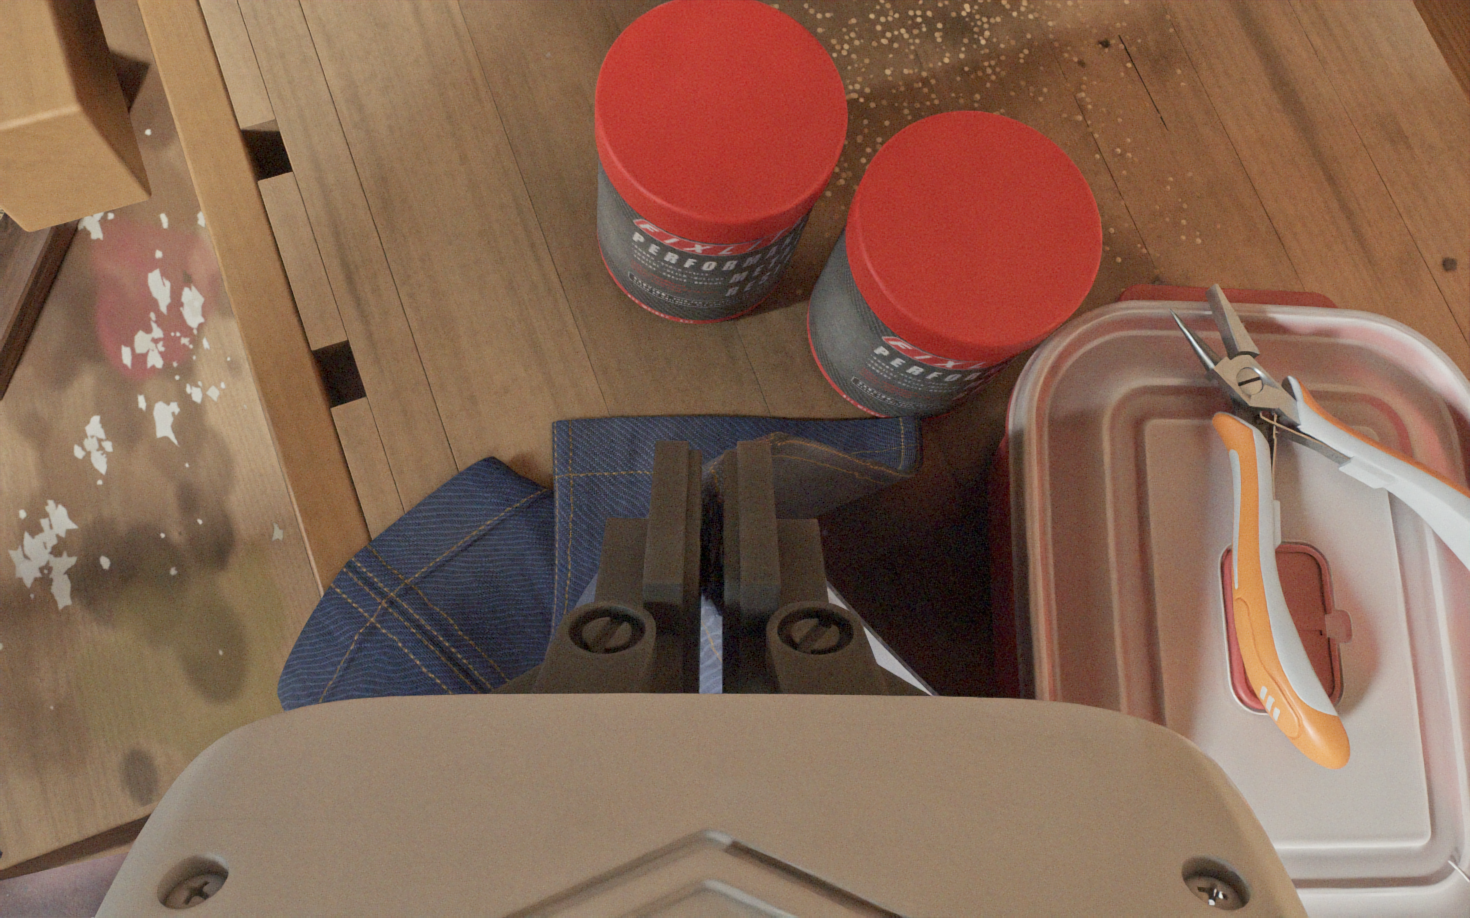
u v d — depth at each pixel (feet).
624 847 0.329
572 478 1.398
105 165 1.579
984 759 0.362
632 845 0.329
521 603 1.357
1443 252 1.630
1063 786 0.354
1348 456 1.189
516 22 1.550
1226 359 1.203
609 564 0.561
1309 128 1.653
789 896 0.315
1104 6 1.662
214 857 0.331
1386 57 1.697
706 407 1.454
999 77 1.615
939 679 1.406
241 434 2.663
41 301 2.669
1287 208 1.618
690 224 1.184
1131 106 1.628
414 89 1.511
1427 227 1.636
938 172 1.210
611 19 1.567
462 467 1.401
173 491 2.614
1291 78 1.670
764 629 0.516
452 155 1.495
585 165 1.513
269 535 2.617
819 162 1.197
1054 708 0.383
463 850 0.328
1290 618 1.117
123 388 2.656
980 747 0.367
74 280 2.702
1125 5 1.667
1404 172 1.654
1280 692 1.099
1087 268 1.203
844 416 1.472
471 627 1.329
